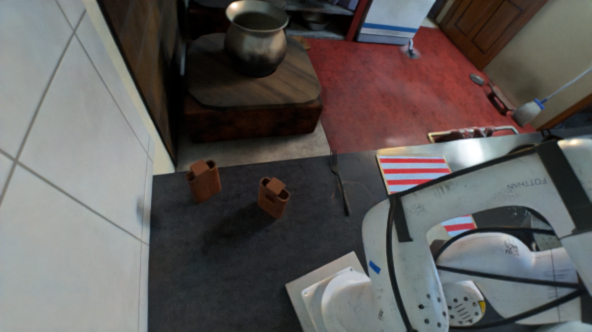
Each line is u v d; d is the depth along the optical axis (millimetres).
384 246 265
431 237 582
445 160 744
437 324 217
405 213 265
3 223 162
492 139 863
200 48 865
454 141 810
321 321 390
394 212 269
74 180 256
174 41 964
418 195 262
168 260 457
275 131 928
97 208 297
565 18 2121
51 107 228
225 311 431
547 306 220
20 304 166
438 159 740
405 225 257
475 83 2779
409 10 2442
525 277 255
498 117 2487
